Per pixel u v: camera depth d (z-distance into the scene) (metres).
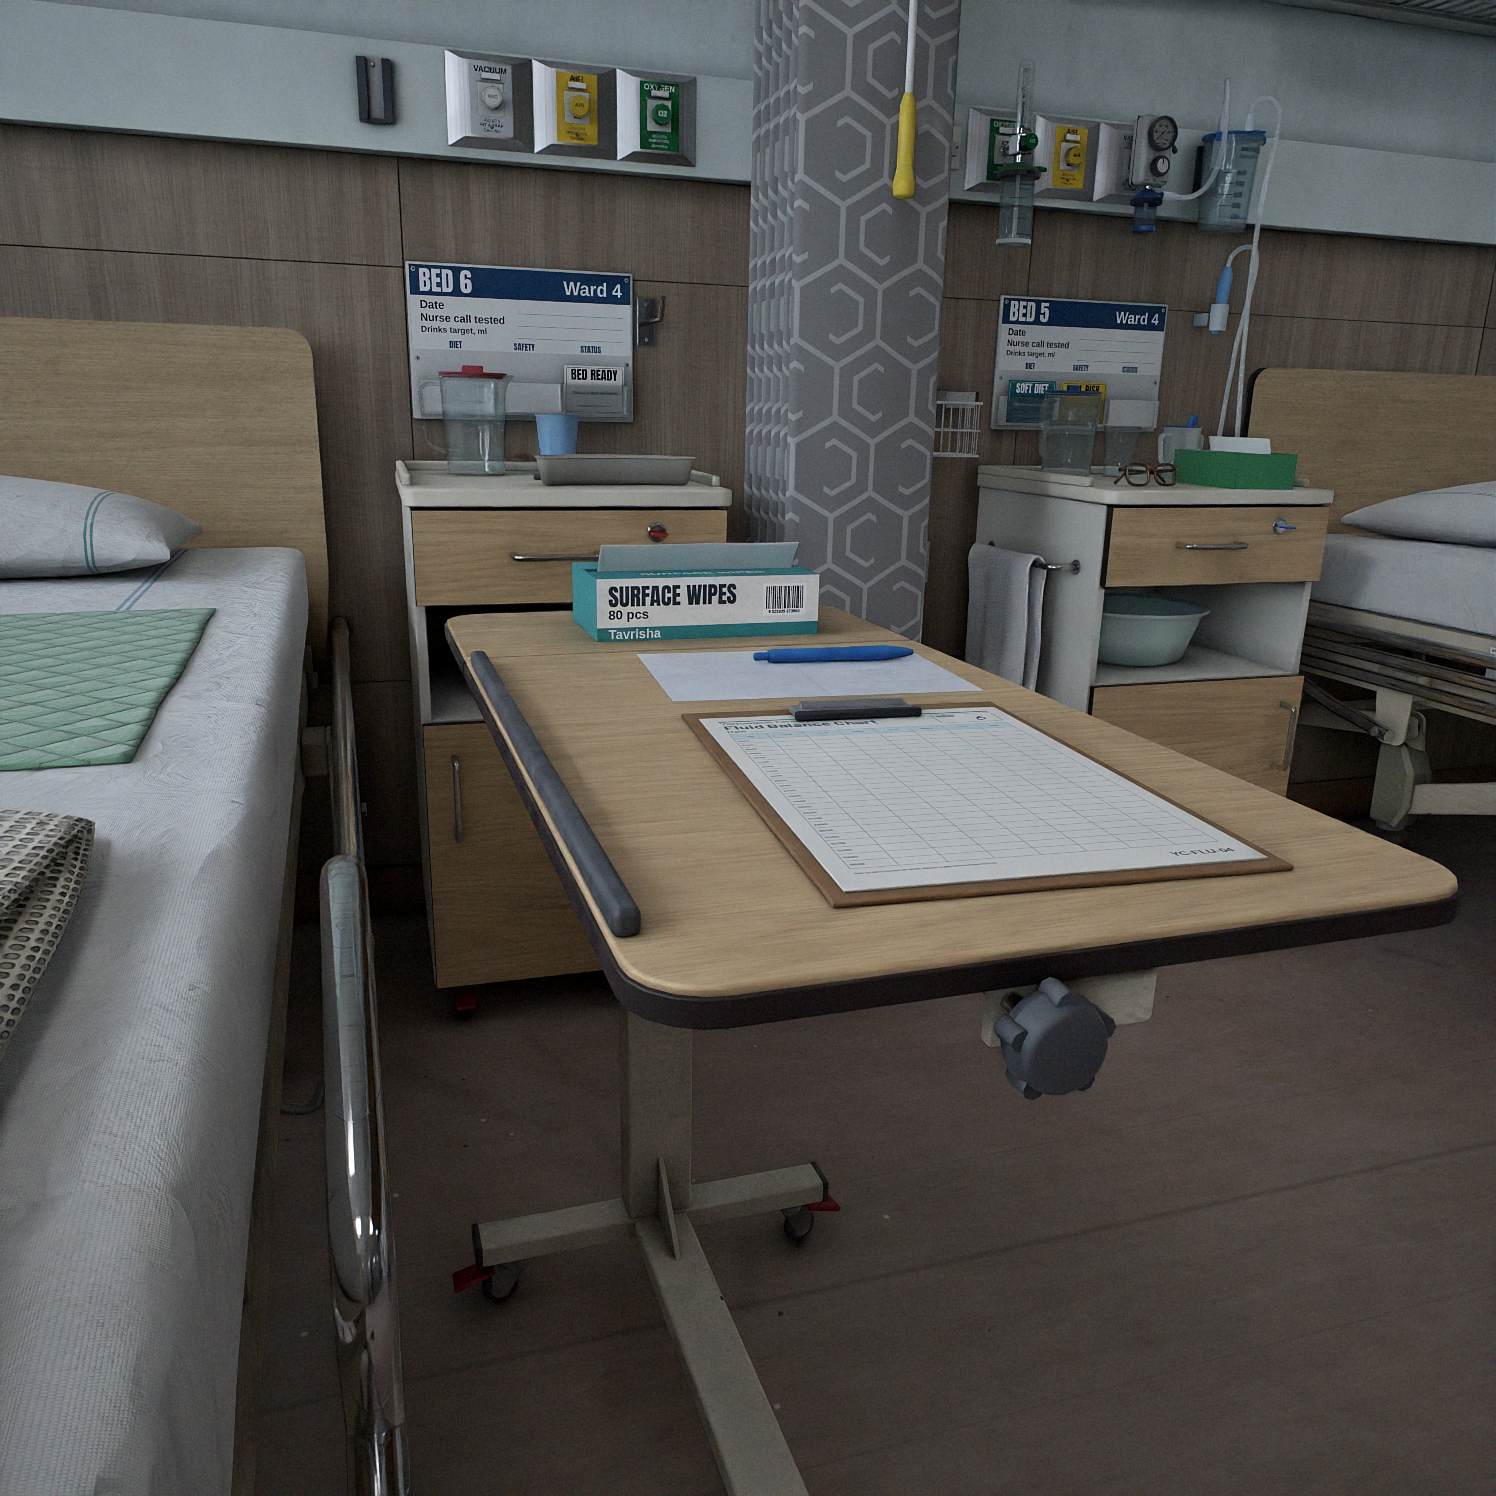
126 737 0.823
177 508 1.942
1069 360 2.464
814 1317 1.333
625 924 0.475
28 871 0.525
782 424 1.884
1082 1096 1.776
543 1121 1.683
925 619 2.531
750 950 0.469
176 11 1.857
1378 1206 1.544
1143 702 2.158
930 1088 1.788
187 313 1.958
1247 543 2.135
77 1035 0.452
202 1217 0.388
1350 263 2.621
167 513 1.701
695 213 2.164
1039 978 0.482
